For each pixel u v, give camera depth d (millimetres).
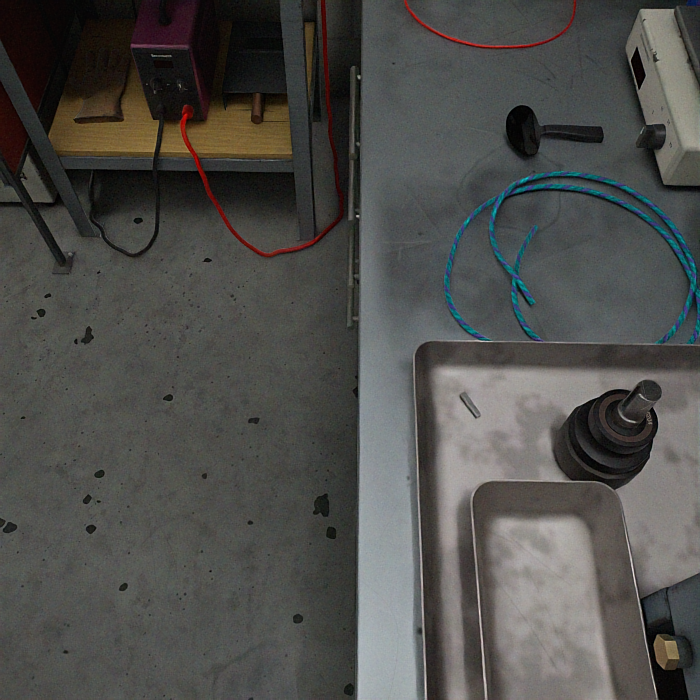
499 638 490
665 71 713
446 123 759
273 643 1325
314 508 1458
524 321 623
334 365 1630
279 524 1440
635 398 467
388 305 639
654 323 630
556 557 518
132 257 1786
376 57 814
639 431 496
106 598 1365
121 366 1626
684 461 561
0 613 1350
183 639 1328
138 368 1623
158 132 1531
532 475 555
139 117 1617
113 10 1857
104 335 1668
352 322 1249
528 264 663
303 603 1362
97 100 1622
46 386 1598
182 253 1793
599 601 499
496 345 587
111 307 1709
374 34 835
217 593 1371
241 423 1554
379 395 592
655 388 464
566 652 486
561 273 658
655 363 597
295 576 1388
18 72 1514
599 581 504
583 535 525
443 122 760
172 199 1886
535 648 487
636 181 718
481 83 792
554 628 493
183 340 1662
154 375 1614
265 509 1456
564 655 485
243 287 1741
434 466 557
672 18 757
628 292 647
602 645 486
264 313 1702
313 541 1423
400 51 820
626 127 757
